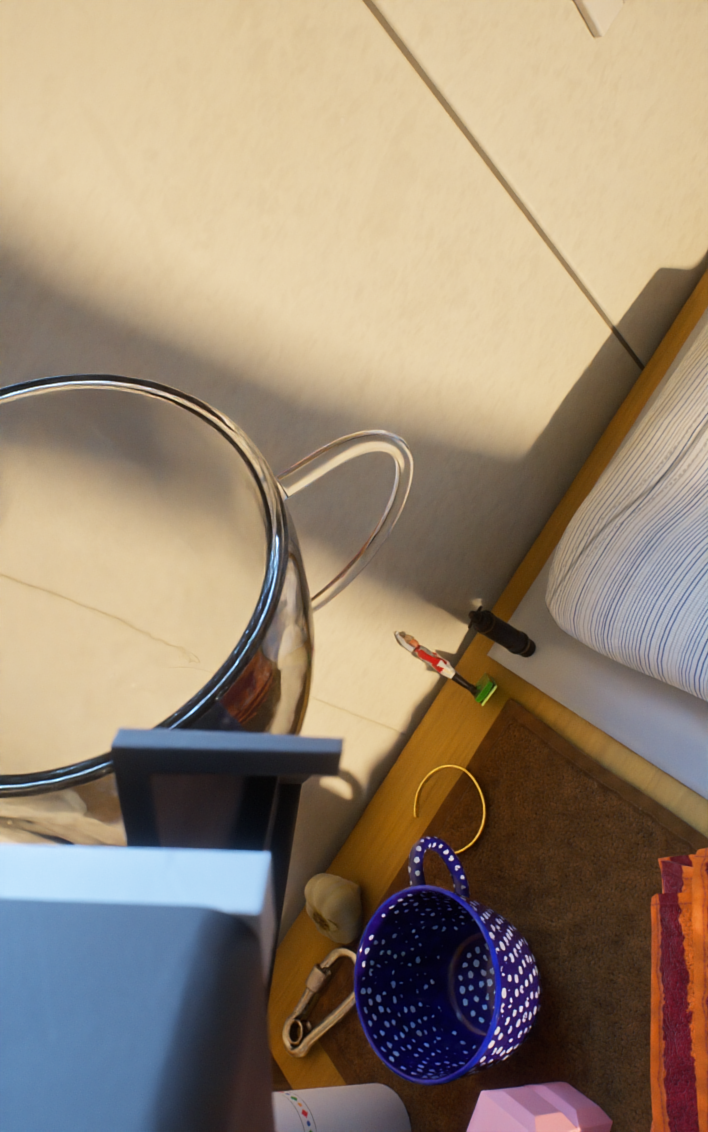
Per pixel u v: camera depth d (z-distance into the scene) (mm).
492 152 452
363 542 508
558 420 566
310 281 419
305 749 65
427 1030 465
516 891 492
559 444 577
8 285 342
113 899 52
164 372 394
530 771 517
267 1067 55
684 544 444
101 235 355
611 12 451
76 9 318
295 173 393
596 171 499
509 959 418
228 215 383
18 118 321
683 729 465
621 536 470
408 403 486
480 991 478
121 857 55
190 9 341
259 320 412
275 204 393
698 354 501
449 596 573
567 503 583
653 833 453
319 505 478
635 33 475
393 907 465
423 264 454
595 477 576
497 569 591
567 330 538
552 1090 407
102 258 359
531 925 478
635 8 469
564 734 516
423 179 434
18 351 354
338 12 375
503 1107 373
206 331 398
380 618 542
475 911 427
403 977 479
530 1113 370
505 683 560
